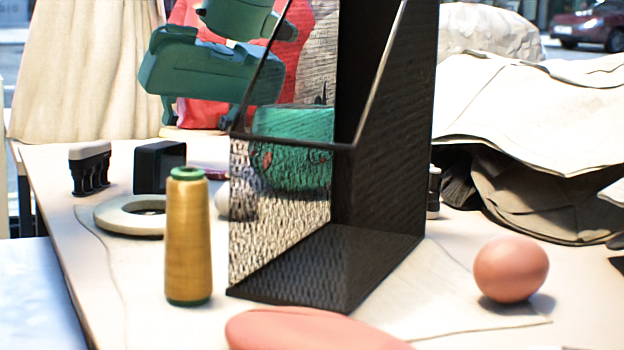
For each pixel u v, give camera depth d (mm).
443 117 1066
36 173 1086
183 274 659
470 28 1659
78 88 1406
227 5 985
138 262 765
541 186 959
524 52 1697
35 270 882
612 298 722
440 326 650
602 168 968
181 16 1615
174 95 1028
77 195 978
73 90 1401
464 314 676
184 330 621
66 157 1188
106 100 1422
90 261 763
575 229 905
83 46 1399
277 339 537
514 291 671
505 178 981
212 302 681
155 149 959
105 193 1003
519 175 983
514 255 670
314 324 541
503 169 967
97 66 1399
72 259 766
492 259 673
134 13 1454
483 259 679
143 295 685
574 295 728
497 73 1022
